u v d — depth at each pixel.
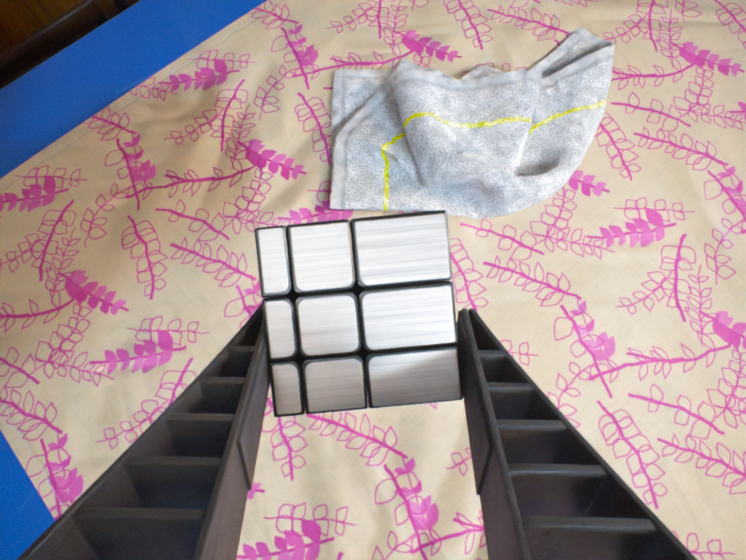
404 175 0.471
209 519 0.107
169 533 0.112
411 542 0.390
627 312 0.437
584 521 0.108
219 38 0.535
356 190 0.465
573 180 0.476
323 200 0.476
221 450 0.138
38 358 0.439
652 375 0.421
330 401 0.157
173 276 0.458
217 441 0.136
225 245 0.466
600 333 0.432
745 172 0.471
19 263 0.466
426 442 0.411
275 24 0.538
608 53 0.487
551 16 0.527
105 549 0.118
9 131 0.509
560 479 0.120
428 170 0.439
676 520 0.389
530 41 0.523
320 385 0.157
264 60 0.525
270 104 0.509
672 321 0.434
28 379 0.434
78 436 0.419
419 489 0.400
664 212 0.464
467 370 0.154
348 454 0.410
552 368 0.425
